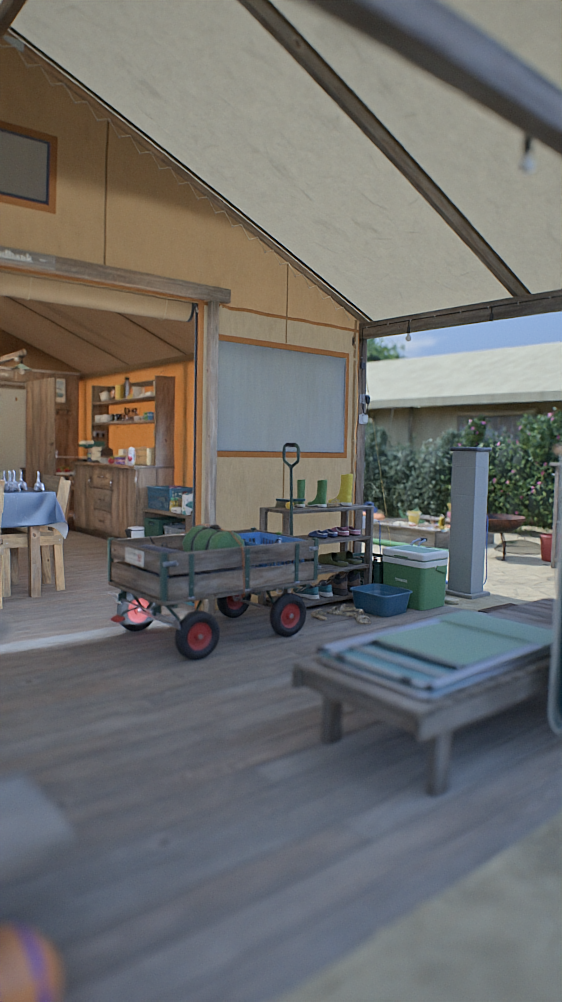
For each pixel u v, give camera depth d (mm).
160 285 4020
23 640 3727
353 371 5238
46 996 1128
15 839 1080
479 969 1377
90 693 2954
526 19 2520
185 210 4186
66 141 3671
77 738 2489
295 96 3336
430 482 10027
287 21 2918
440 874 1707
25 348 8779
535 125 1741
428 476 10020
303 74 3187
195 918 1526
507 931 1495
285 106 3423
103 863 1727
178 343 6986
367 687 2184
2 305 7574
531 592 5304
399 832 1905
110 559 3796
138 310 4075
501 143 3188
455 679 2139
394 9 1317
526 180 3369
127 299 4004
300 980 1341
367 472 11314
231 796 2097
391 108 3216
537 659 2499
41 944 1188
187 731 2583
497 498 9247
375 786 2176
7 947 1142
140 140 3994
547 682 2455
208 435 4339
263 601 4628
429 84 2990
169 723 2653
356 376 5266
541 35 2565
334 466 5166
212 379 4306
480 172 3425
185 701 2893
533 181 3356
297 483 4649
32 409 8704
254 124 3620
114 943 1433
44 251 3636
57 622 4131
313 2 1269
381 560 5120
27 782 1272
